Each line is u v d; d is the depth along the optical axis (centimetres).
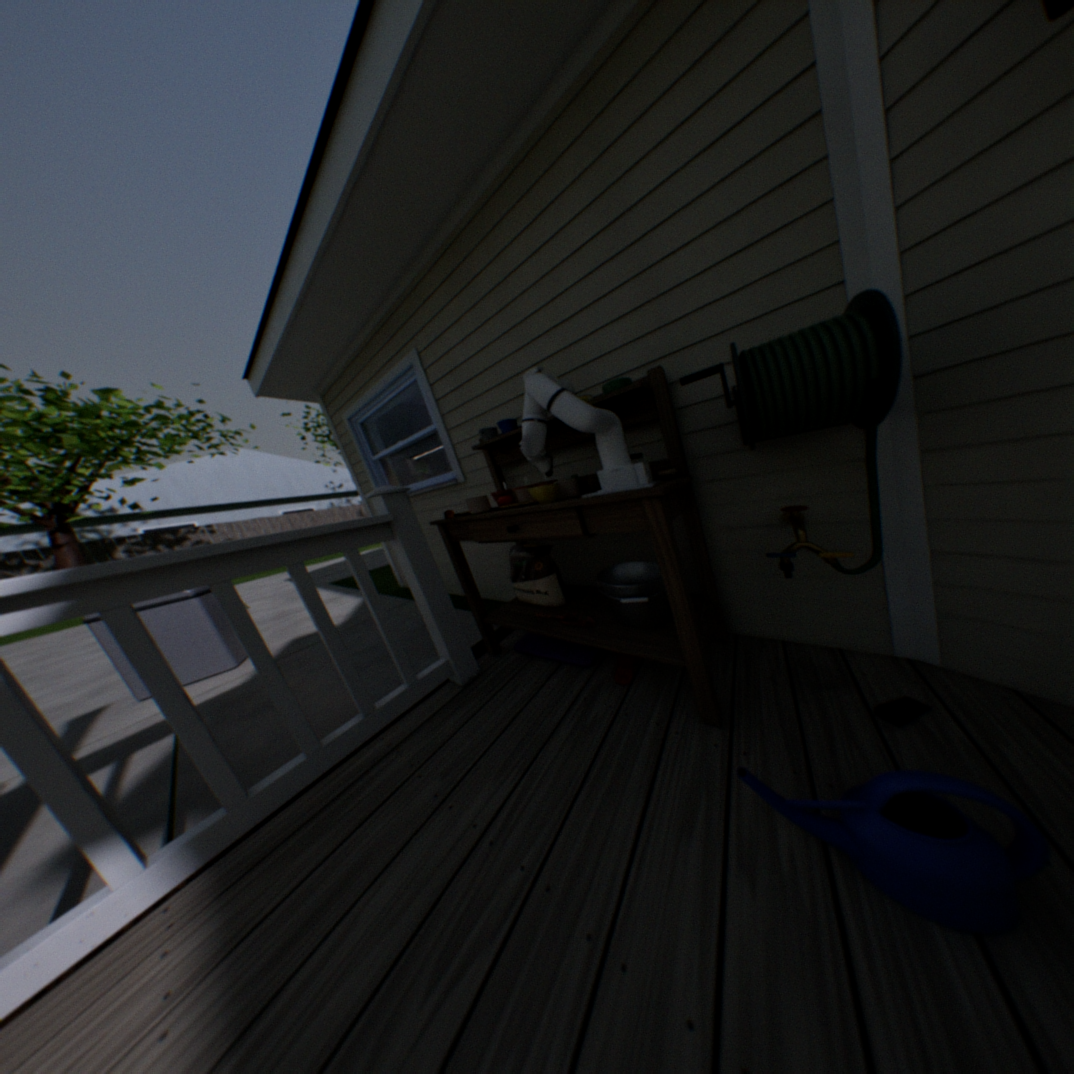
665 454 100.1
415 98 83.6
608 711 81.9
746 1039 32.6
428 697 103.0
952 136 50.7
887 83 54.2
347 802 69.4
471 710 92.4
